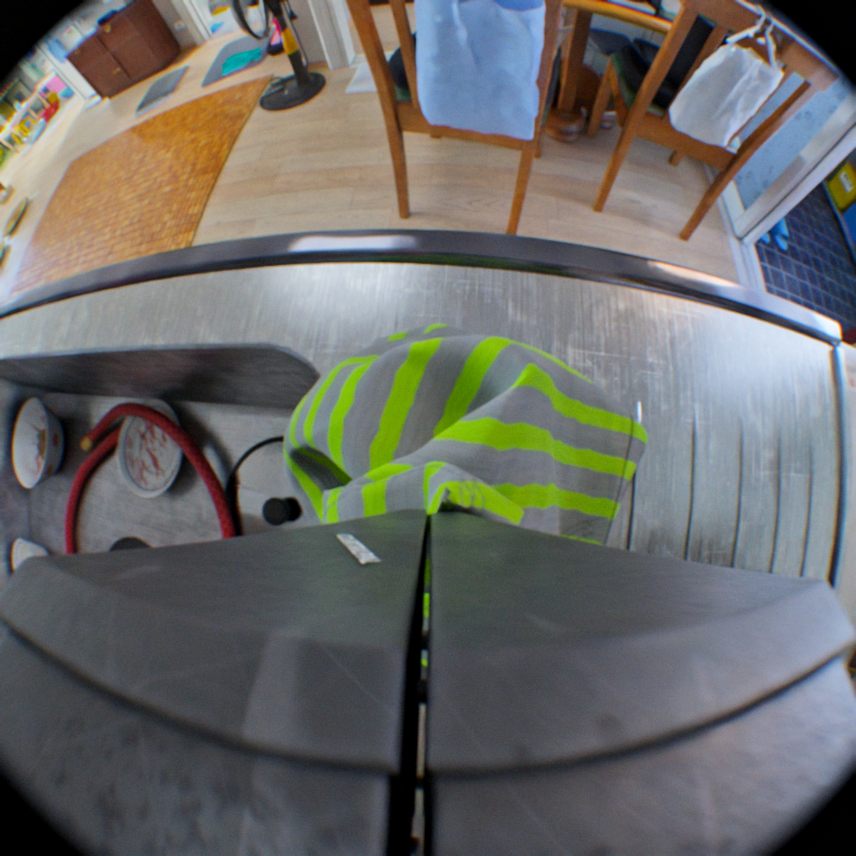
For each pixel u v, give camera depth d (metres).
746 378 0.188
